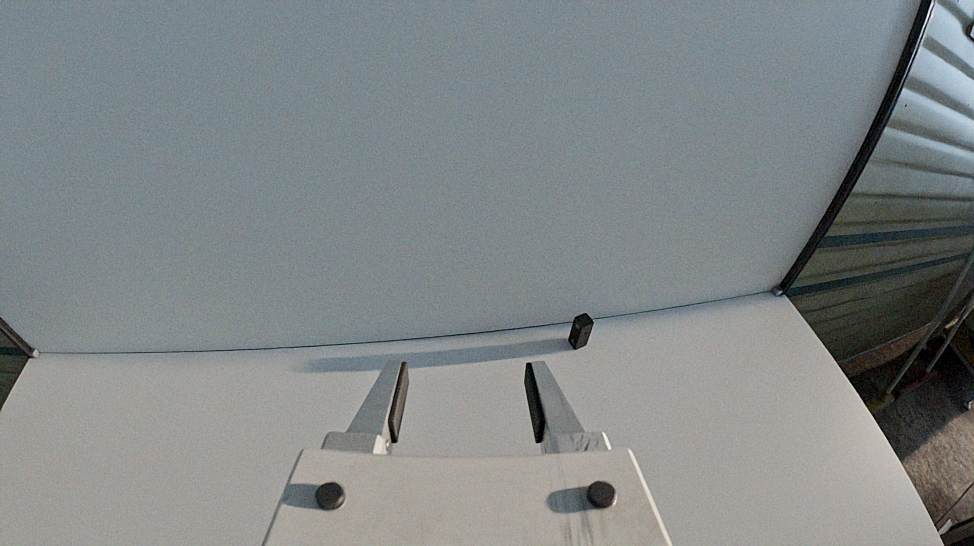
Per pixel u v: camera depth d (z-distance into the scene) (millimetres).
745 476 458
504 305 630
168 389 531
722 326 683
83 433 431
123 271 446
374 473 68
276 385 566
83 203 356
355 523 57
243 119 350
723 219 571
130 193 369
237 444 480
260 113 351
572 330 633
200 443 470
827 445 475
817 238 629
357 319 600
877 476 414
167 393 525
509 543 56
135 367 553
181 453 451
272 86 335
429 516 60
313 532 54
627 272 622
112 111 296
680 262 628
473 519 60
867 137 479
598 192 499
